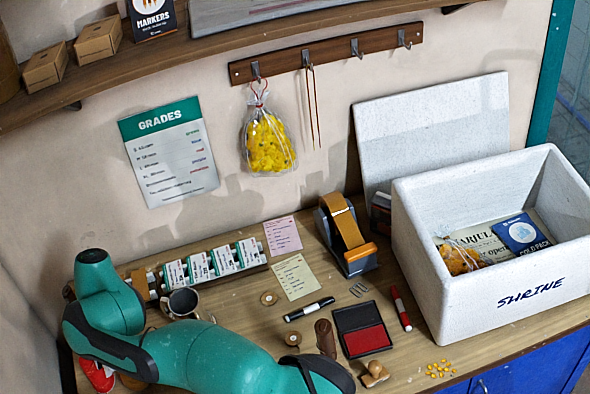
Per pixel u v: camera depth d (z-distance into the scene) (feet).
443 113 5.014
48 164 3.604
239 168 4.621
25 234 3.859
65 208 3.962
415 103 4.852
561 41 5.180
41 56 2.626
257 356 2.289
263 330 4.344
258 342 4.264
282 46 4.018
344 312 4.505
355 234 4.687
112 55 2.843
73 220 4.085
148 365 2.276
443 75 4.903
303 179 5.034
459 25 4.589
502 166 4.723
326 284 4.698
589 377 6.812
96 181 3.978
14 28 2.722
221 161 4.484
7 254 3.854
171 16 2.929
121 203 4.253
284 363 2.567
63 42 2.729
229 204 4.838
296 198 5.155
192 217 4.737
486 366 4.239
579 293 4.633
